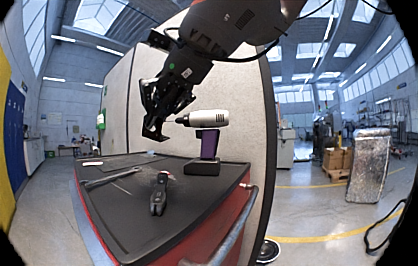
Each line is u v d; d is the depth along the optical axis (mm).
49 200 794
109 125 1265
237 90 491
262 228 394
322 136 2542
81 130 4571
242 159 474
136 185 270
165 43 210
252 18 129
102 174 309
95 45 3594
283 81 9204
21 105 749
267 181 410
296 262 406
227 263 269
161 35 194
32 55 1048
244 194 365
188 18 142
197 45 159
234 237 157
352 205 612
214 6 121
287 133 2666
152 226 133
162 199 189
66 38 2364
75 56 3919
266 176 414
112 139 1188
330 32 3214
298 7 115
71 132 4101
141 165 462
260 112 441
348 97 6139
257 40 178
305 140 7768
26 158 902
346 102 6575
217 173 347
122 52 5026
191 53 167
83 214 181
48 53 2317
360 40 2148
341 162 1509
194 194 241
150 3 2636
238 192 307
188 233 130
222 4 117
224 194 223
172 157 625
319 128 2732
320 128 2578
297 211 1088
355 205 570
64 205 907
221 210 216
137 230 119
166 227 135
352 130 4090
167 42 212
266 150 425
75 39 2905
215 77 545
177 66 177
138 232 116
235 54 493
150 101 200
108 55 5614
